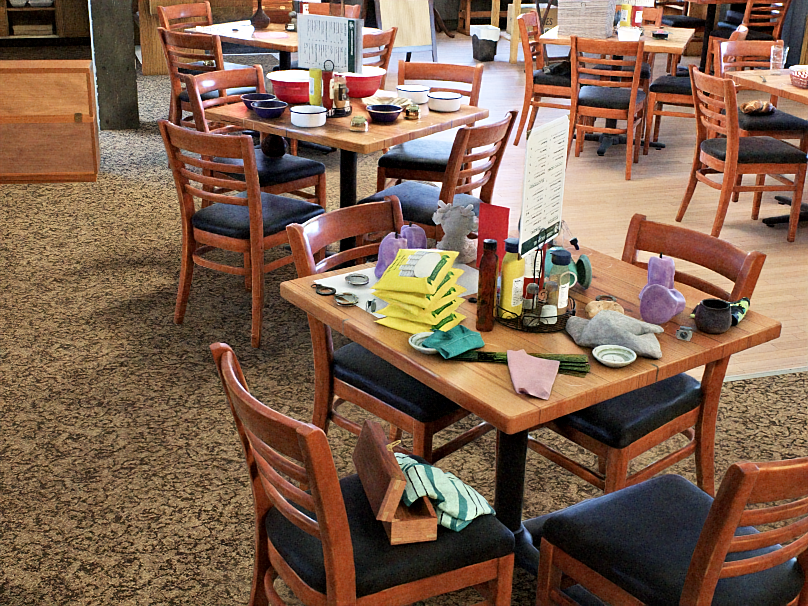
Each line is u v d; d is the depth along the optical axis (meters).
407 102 4.867
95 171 6.319
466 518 2.317
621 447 2.752
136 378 3.993
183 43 6.221
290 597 2.836
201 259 4.303
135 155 6.931
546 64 9.677
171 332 4.385
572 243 3.129
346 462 3.477
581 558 2.291
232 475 3.386
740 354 4.334
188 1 9.180
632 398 2.892
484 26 10.660
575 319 2.584
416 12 9.731
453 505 2.334
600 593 2.274
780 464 1.872
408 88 5.067
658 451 3.595
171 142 4.151
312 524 2.111
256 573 2.455
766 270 5.252
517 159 7.094
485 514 2.369
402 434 3.656
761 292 4.977
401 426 2.925
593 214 6.020
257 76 5.231
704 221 5.955
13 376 3.982
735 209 6.180
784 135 6.203
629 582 2.194
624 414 2.810
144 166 6.693
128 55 7.406
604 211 6.078
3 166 6.215
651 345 2.461
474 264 3.009
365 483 2.314
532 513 3.233
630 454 2.796
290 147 7.226
